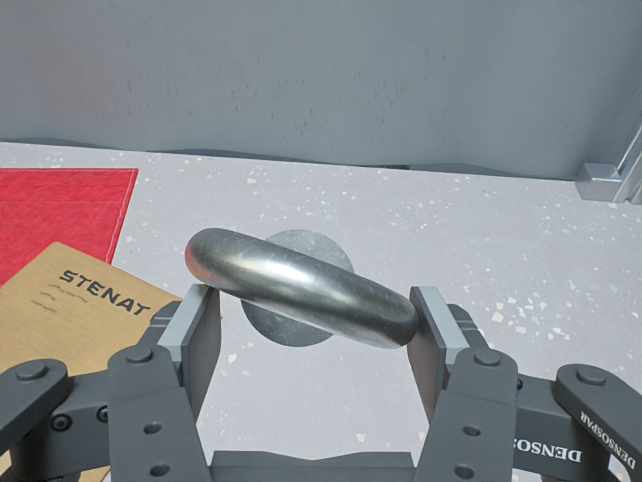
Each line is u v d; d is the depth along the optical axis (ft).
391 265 1.968
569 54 2.000
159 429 0.258
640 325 1.838
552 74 2.063
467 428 0.261
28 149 2.327
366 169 2.369
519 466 0.341
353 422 1.527
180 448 0.241
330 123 2.241
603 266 2.029
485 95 2.194
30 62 2.136
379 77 2.087
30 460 0.320
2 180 2.153
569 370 0.341
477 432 0.259
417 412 1.561
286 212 2.139
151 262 1.910
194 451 0.239
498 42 2.031
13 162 2.259
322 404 1.561
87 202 2.091
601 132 2.260
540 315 1.843
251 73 2.122
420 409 1.568
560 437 0.326
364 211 2.170
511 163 2.379
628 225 2.206
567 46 1.980
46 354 1.594
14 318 1.679
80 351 1.609
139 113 2.234
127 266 1.890
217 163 2.336
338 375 1.632
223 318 1.756
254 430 1.493
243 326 1.738
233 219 2.092
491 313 1.837
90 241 1.946
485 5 1.927
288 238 0.521
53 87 2.201
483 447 0.245
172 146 2.373
